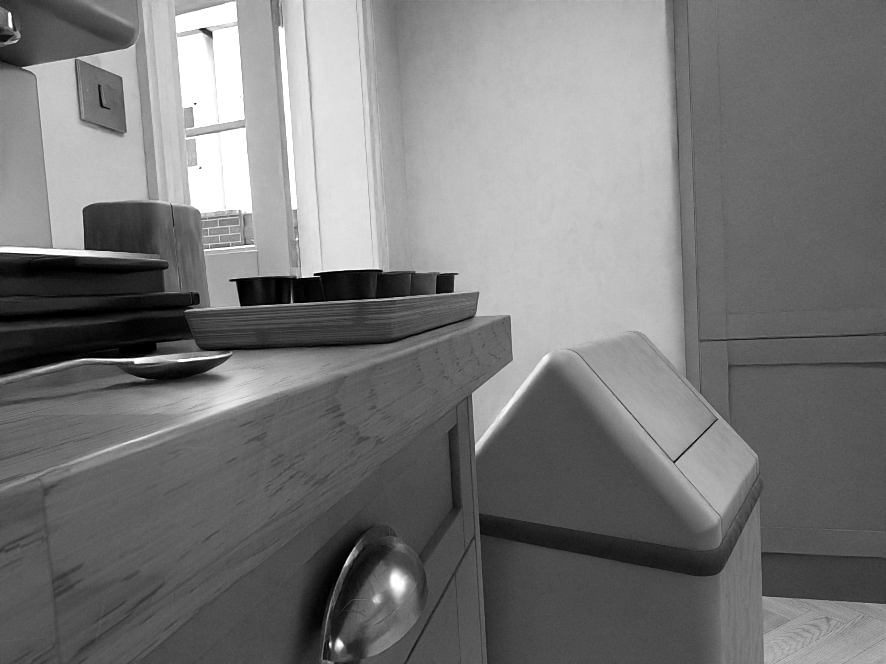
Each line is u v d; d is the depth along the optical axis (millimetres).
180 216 446
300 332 315
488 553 870
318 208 2032
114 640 109
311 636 271
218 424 140
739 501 833
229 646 215
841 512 1726
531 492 825
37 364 308
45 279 281
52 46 354
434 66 2307
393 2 2305
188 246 451
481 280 2321
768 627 1673
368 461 223
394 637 277
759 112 1705
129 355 332
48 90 860
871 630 1631
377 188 2030
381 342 309
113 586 109
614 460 759
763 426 1761
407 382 268
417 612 297
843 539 1723
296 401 174
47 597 97
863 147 1648
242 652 222
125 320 314
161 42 1045
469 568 518
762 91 1699
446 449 495
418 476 424
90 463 106
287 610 253
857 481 1710
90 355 349
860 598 1768
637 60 2127
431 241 2359
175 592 124
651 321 2178
